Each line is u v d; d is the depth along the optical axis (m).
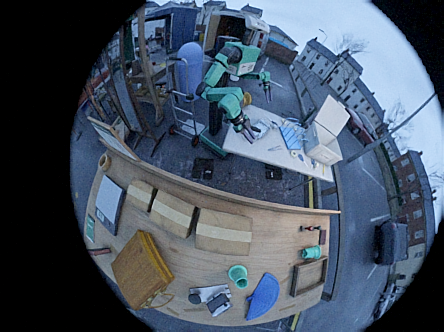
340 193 1.428
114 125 0.707
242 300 0.287
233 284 0.324
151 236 0.277
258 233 0.485
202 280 0.286
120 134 0.762
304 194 1.742
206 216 0.355
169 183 0.419
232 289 0.308
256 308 0.266
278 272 0.415
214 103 0.896
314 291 0.387
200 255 0.344
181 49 0.823
